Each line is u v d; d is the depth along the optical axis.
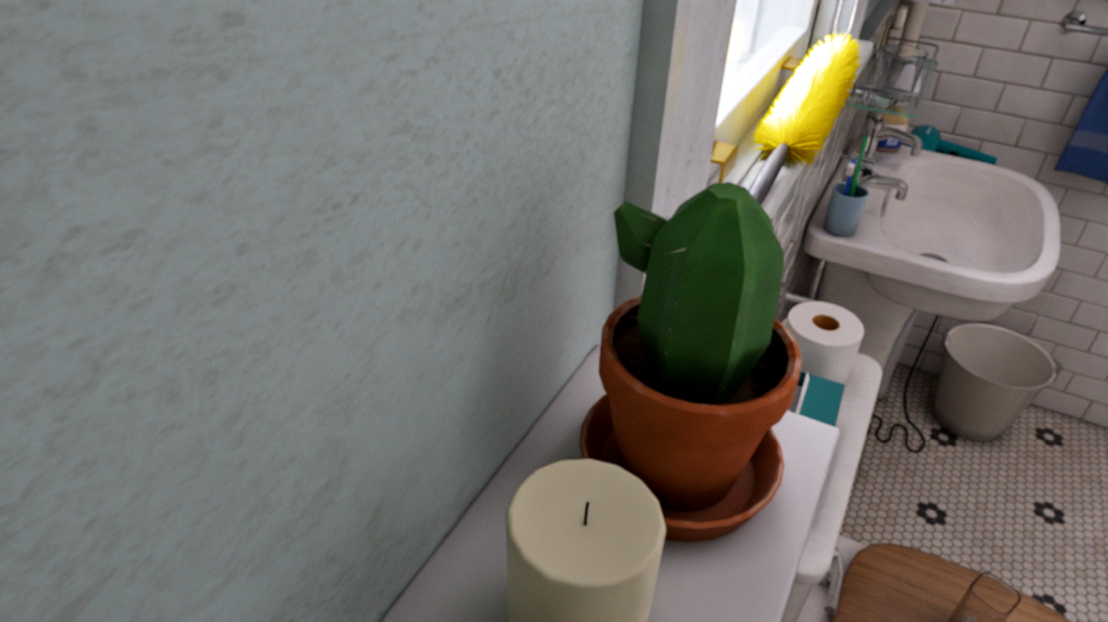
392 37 0.238
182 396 0.207
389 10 0.233
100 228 0.170
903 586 1.279
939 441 2.190
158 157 0.177
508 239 0.356
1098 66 1.802
